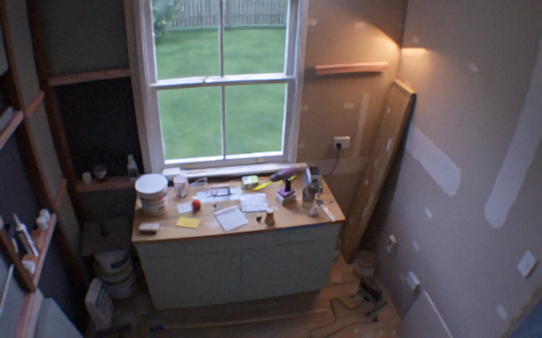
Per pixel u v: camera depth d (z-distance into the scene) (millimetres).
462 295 1739
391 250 2513
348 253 2856
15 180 1665
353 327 2379
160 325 2308
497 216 1483
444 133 1869
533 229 1249
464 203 1734
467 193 1707
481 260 1596
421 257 2164
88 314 2329
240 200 2286
